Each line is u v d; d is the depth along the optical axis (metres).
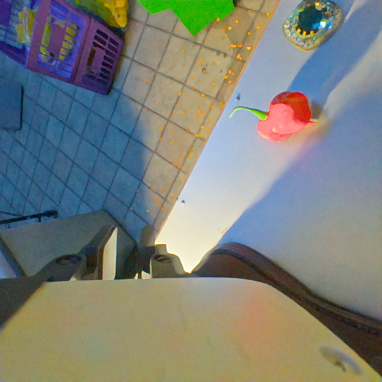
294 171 0.206
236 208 0.234
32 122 1.791
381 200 0.179
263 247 0.224
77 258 0.087
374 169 0.180
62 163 1.653
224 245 0.227
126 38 1.298
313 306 0.186
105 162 1.449
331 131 0.191
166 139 1.223
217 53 1.057
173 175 1.219
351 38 0.180
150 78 1.242
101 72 1.278
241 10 0.993
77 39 1.089
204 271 0.182
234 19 1.010
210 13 1.010
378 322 0.180
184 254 0.268
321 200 0.198
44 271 0.072
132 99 1.310
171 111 1.195
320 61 0.191
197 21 1.024
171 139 1.208
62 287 0.051
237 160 0.230
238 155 0.229
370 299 0.187
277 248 0.218
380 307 0.184
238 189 0.232
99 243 0.094
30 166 1.850
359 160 0.184
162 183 1.256
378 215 0.181
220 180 0.240
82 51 1.135
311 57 0.194
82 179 1.564
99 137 1.457
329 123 0.191
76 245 1.110
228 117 0.231
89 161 1.518
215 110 1.082
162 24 1.182
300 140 0.202
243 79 0.221
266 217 0.221
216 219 0.246
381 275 0.182
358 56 0.179
